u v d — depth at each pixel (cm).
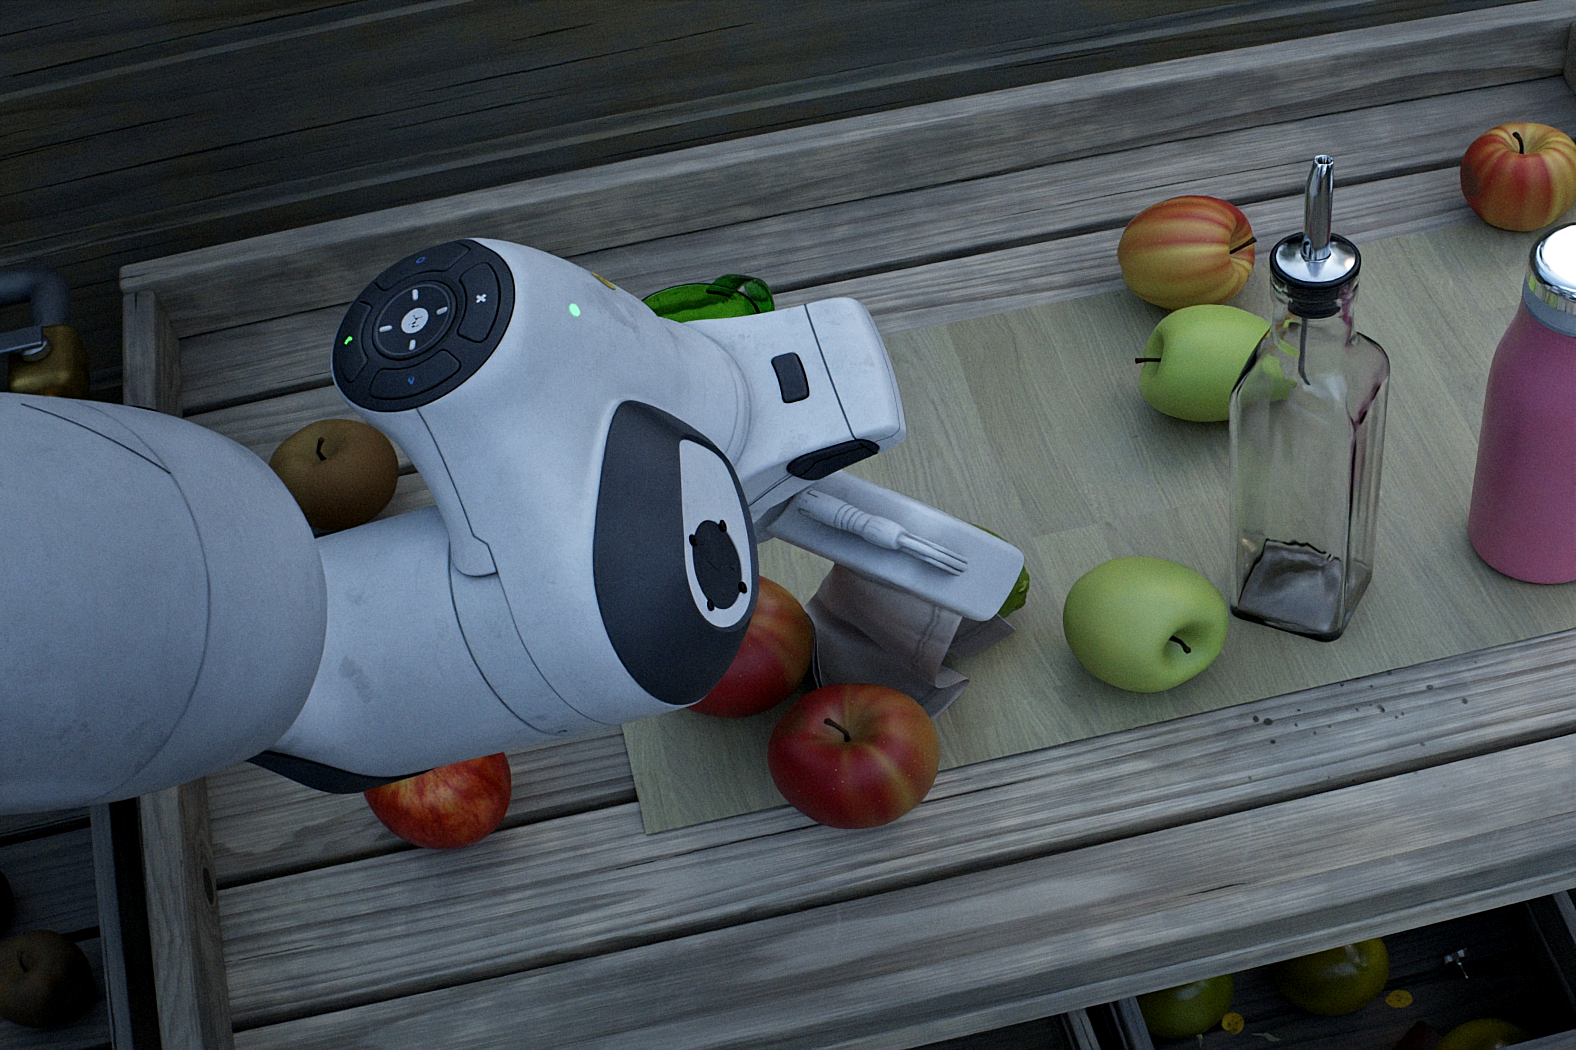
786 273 129.1
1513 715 111.1
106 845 119.9
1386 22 144.2
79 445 49.5
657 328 79.9
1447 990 169.5
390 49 123.3
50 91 117.9
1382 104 138.8
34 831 137.2
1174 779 108.5
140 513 49.8
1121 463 120.4
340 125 126.5
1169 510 118.5
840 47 133.2
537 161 133.4
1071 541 117.1
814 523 90.3
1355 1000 163.6
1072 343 125.7
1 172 121.1
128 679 49.1
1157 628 106.0
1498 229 132.0
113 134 121.7
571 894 103.8
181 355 124.7
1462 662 113.0
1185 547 117.0
